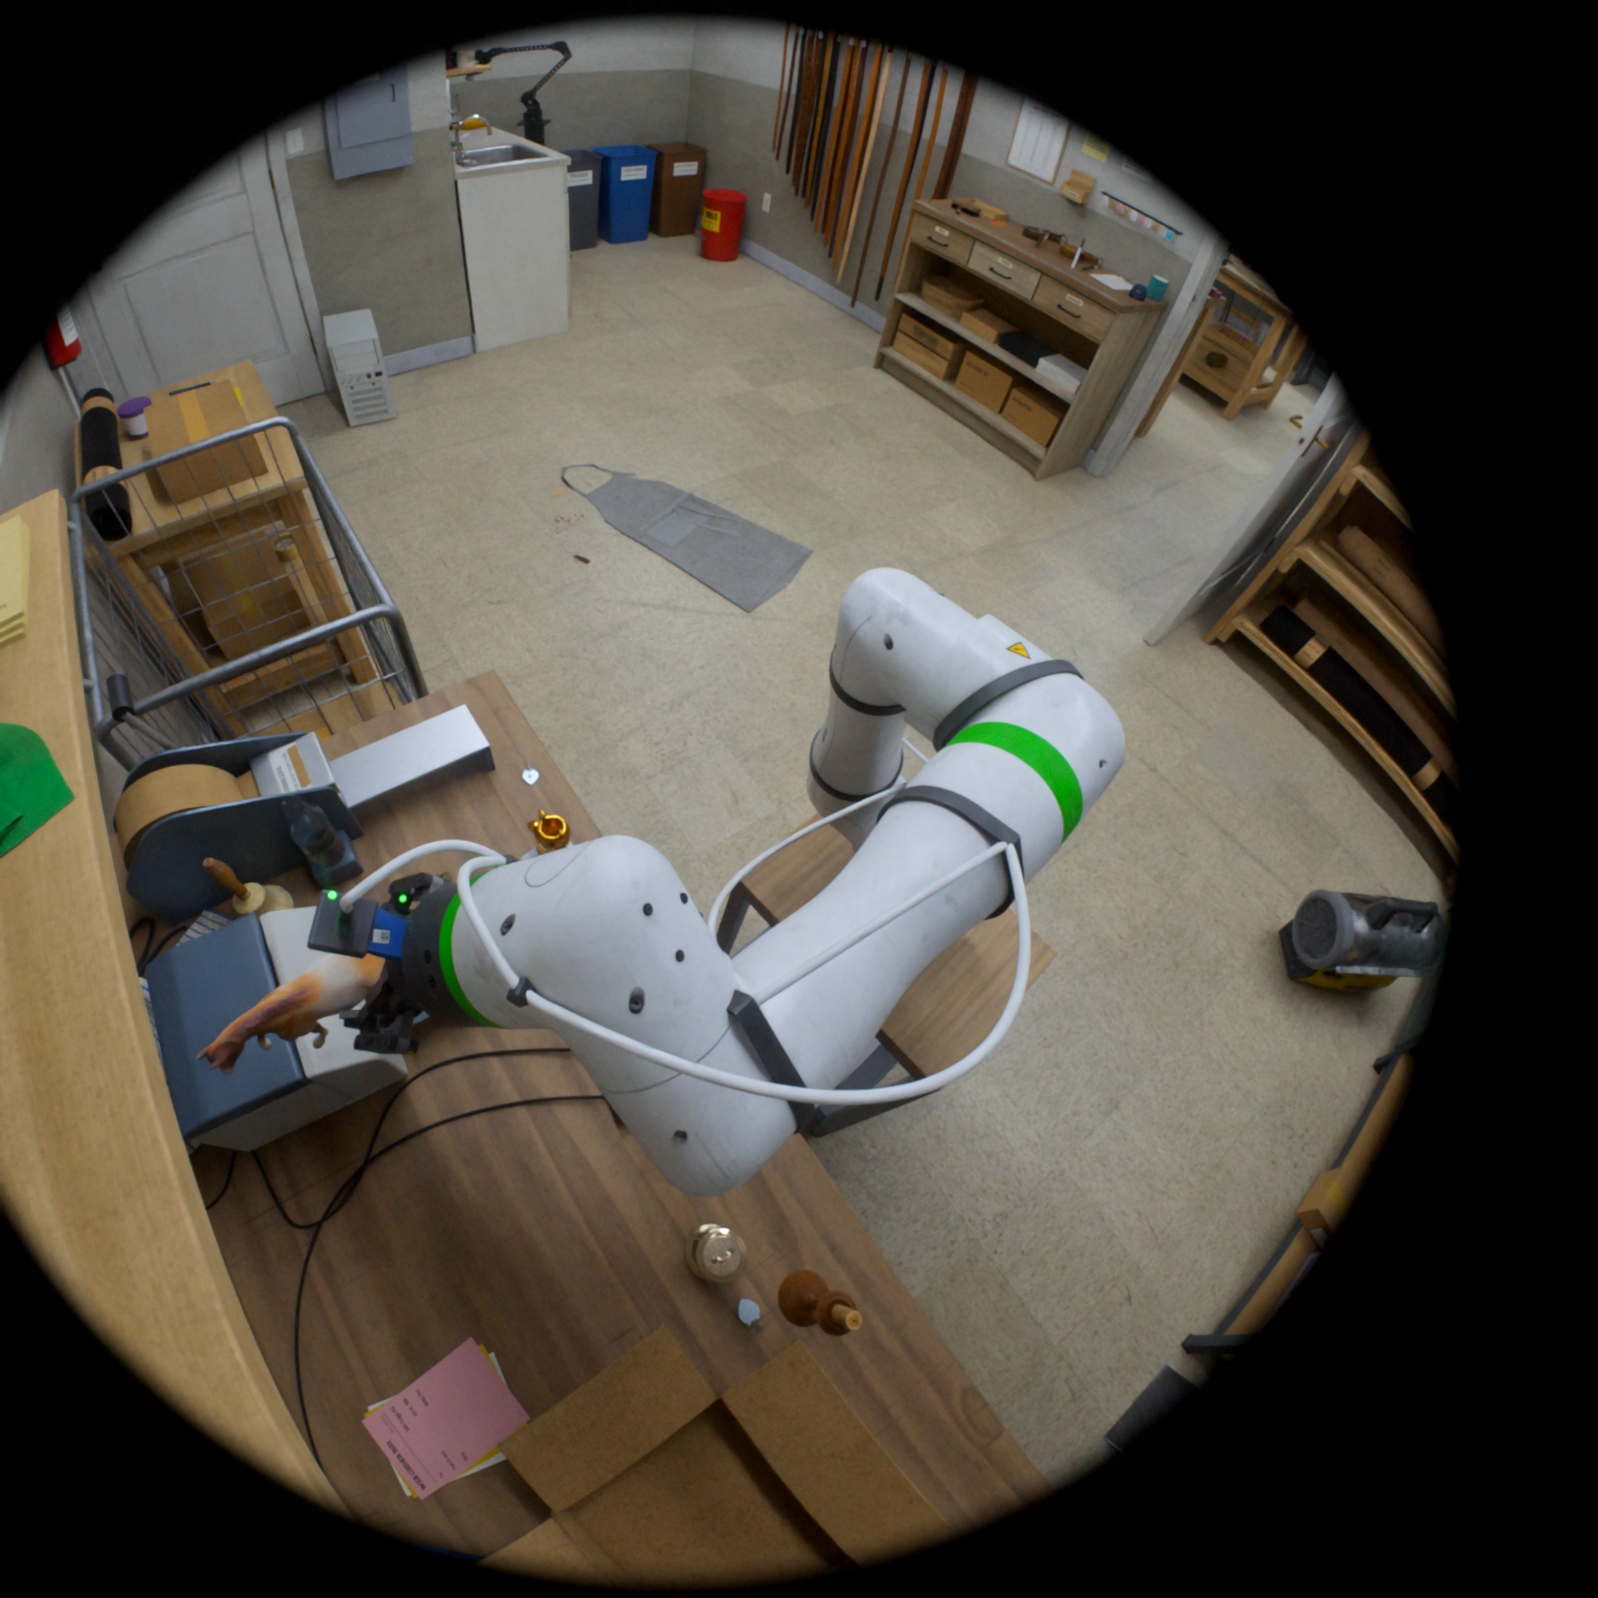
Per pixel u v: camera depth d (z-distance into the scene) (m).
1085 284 2.556
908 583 0.619
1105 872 2.081
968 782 0.498
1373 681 2.332
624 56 3.762
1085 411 2.981
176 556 1.608
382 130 2.387
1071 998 1.856
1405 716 2.253
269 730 1.982
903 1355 0.689
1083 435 3.147
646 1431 0.582
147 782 0.782
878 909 0.450
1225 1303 1.429
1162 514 3.223
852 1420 0.572
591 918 0.332
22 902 0.363
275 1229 0.710
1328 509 2.389
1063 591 2.798
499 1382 0.651
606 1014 0.342
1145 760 2.338
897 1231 1.526
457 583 2.551
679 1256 0.733
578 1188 0.764
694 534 2.786
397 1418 0.622
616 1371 0.590
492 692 1.136
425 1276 0.702
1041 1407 1.322
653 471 3.017
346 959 0.553
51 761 0.414
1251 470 3.646
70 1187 0.288
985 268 2.890
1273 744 2.441
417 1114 0.792
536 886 0.358
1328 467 2.375
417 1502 0.577
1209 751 2.389
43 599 0.494
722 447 3.161
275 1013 0.504
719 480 3.014
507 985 0.365
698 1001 0.357
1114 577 2.889
